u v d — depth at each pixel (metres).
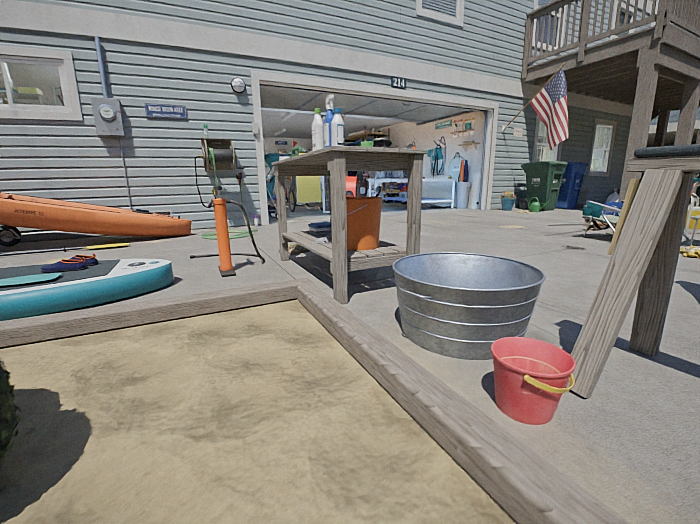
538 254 2.822
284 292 1.763
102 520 0.609
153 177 4.385
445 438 0.755
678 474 0.680
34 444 0.793
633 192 0.924
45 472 0.713
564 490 0.564
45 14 3.527
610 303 0.916
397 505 0.640
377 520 0.611
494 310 1.082
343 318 1.327
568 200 7.155
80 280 1.704
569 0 5.777
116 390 1.016
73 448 0.783
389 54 5.466
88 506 0.636
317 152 1.673
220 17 4.301
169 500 0.653
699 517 0.586
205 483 0.693
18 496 0.652
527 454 0.645
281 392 1.004
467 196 7.615
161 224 3.848
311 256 2.875
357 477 0.705
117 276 1.797
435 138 8.683
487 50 6.337
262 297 1.715
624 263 0.904
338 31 5.016
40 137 3.771
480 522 0.602
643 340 1.155
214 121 4.562
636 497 0.634
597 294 0.949
